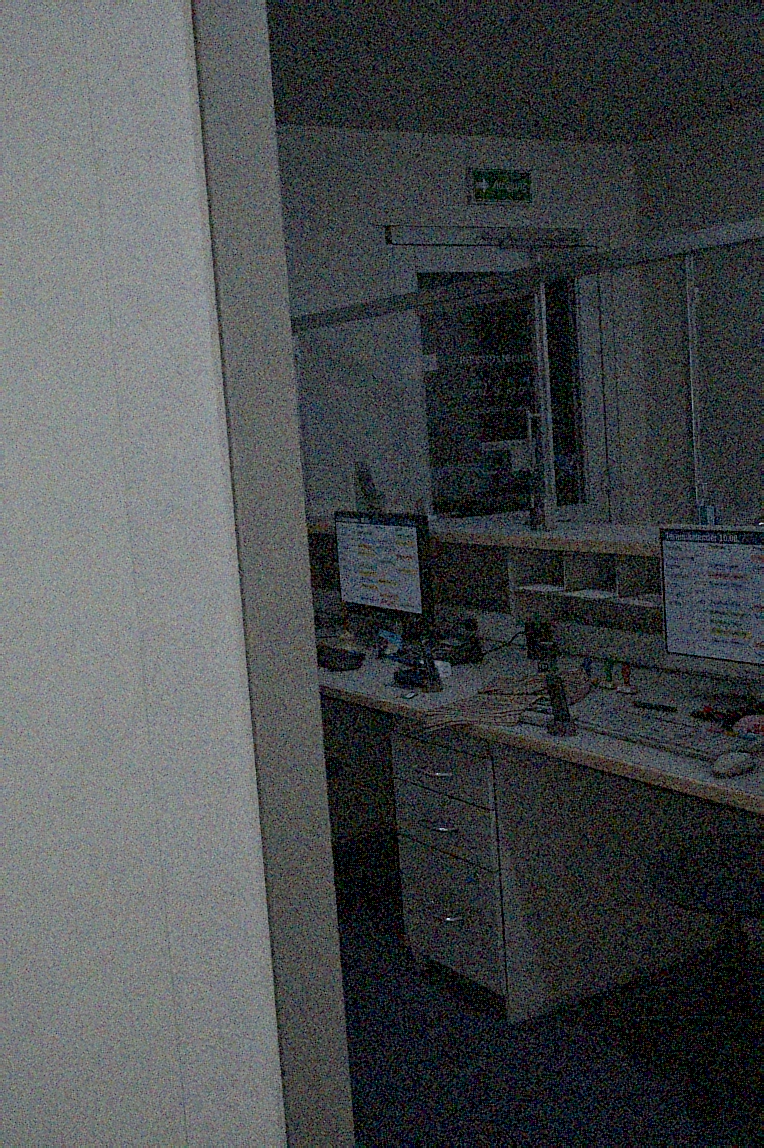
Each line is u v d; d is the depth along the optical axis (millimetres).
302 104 4686
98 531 1180
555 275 3669
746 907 2705
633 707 3144
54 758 1172
